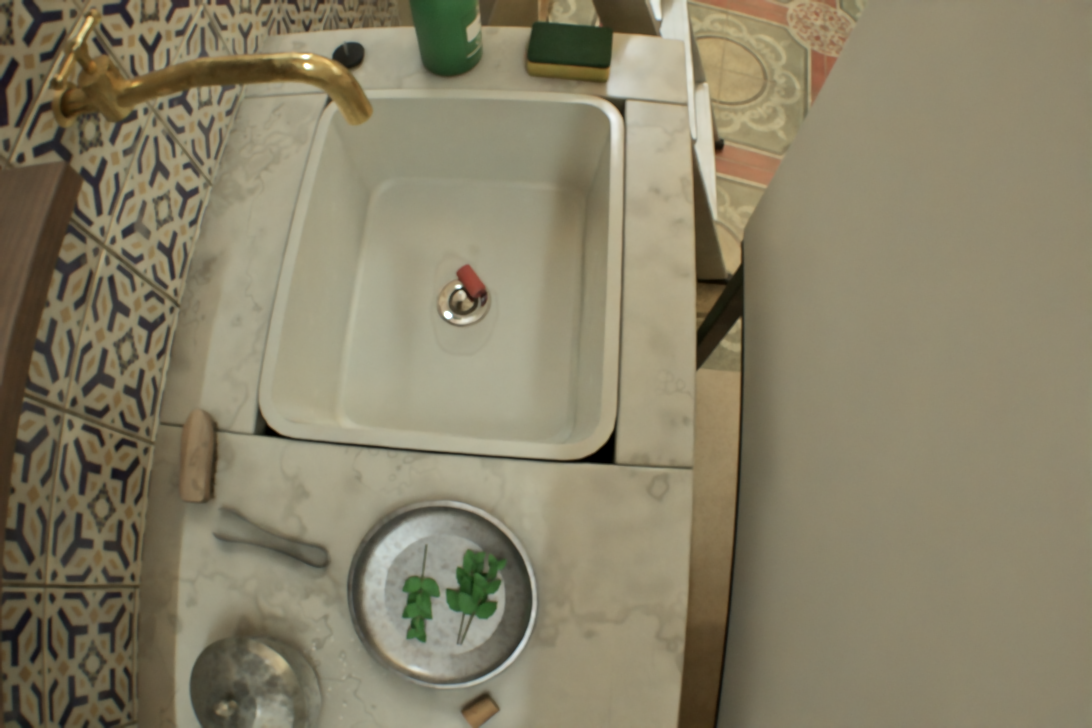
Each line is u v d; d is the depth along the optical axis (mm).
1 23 300
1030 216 231
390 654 550
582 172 815
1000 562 234
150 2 483
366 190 830
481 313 804
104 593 504
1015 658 206
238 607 568
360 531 591
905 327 354
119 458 541
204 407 620
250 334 640
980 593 244
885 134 383
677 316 648
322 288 726
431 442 609
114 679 500
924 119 328
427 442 609
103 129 463
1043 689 182
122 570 537
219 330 642
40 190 228
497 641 559
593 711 548
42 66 361
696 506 1221
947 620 267
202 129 641
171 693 540
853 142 438
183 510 591
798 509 503
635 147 700
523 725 544
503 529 570
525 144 783
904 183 358
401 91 716
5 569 367
